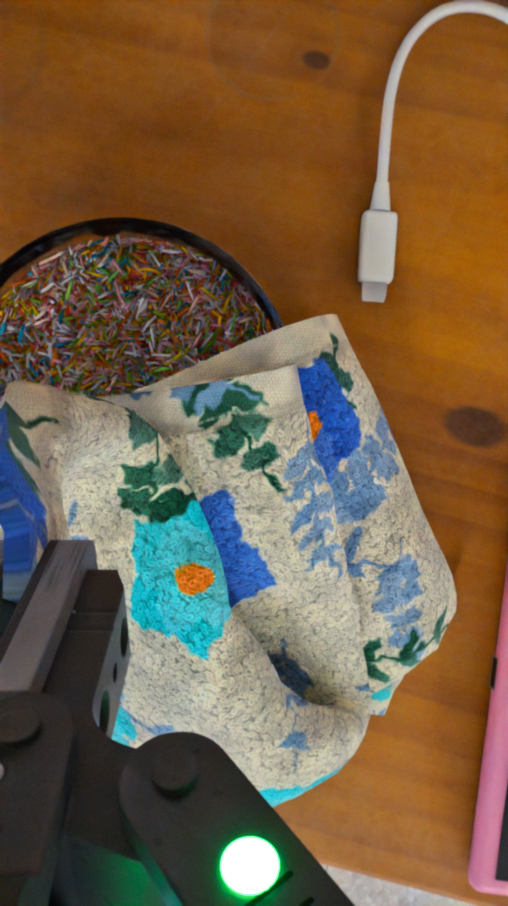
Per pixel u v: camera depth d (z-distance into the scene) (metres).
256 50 0.230
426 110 0.229
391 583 0.194
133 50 0.231
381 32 0.230
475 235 0.229
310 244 0.230
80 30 0.232
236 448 0.167
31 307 0.194
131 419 0.154
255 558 0.173
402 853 0.228
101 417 0.145
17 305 0.195
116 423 0.149
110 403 0.154
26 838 0.063
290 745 0.175
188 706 0.170
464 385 0.229
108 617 0.100
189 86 0.231
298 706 0.181
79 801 0.072
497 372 0.228
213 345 0.194
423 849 0.228
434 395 0.229
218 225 0.230
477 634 0.228
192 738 0.073
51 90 0.232
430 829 0.228
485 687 0.228
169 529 0.163
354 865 0.228
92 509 0.165
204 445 0.168
